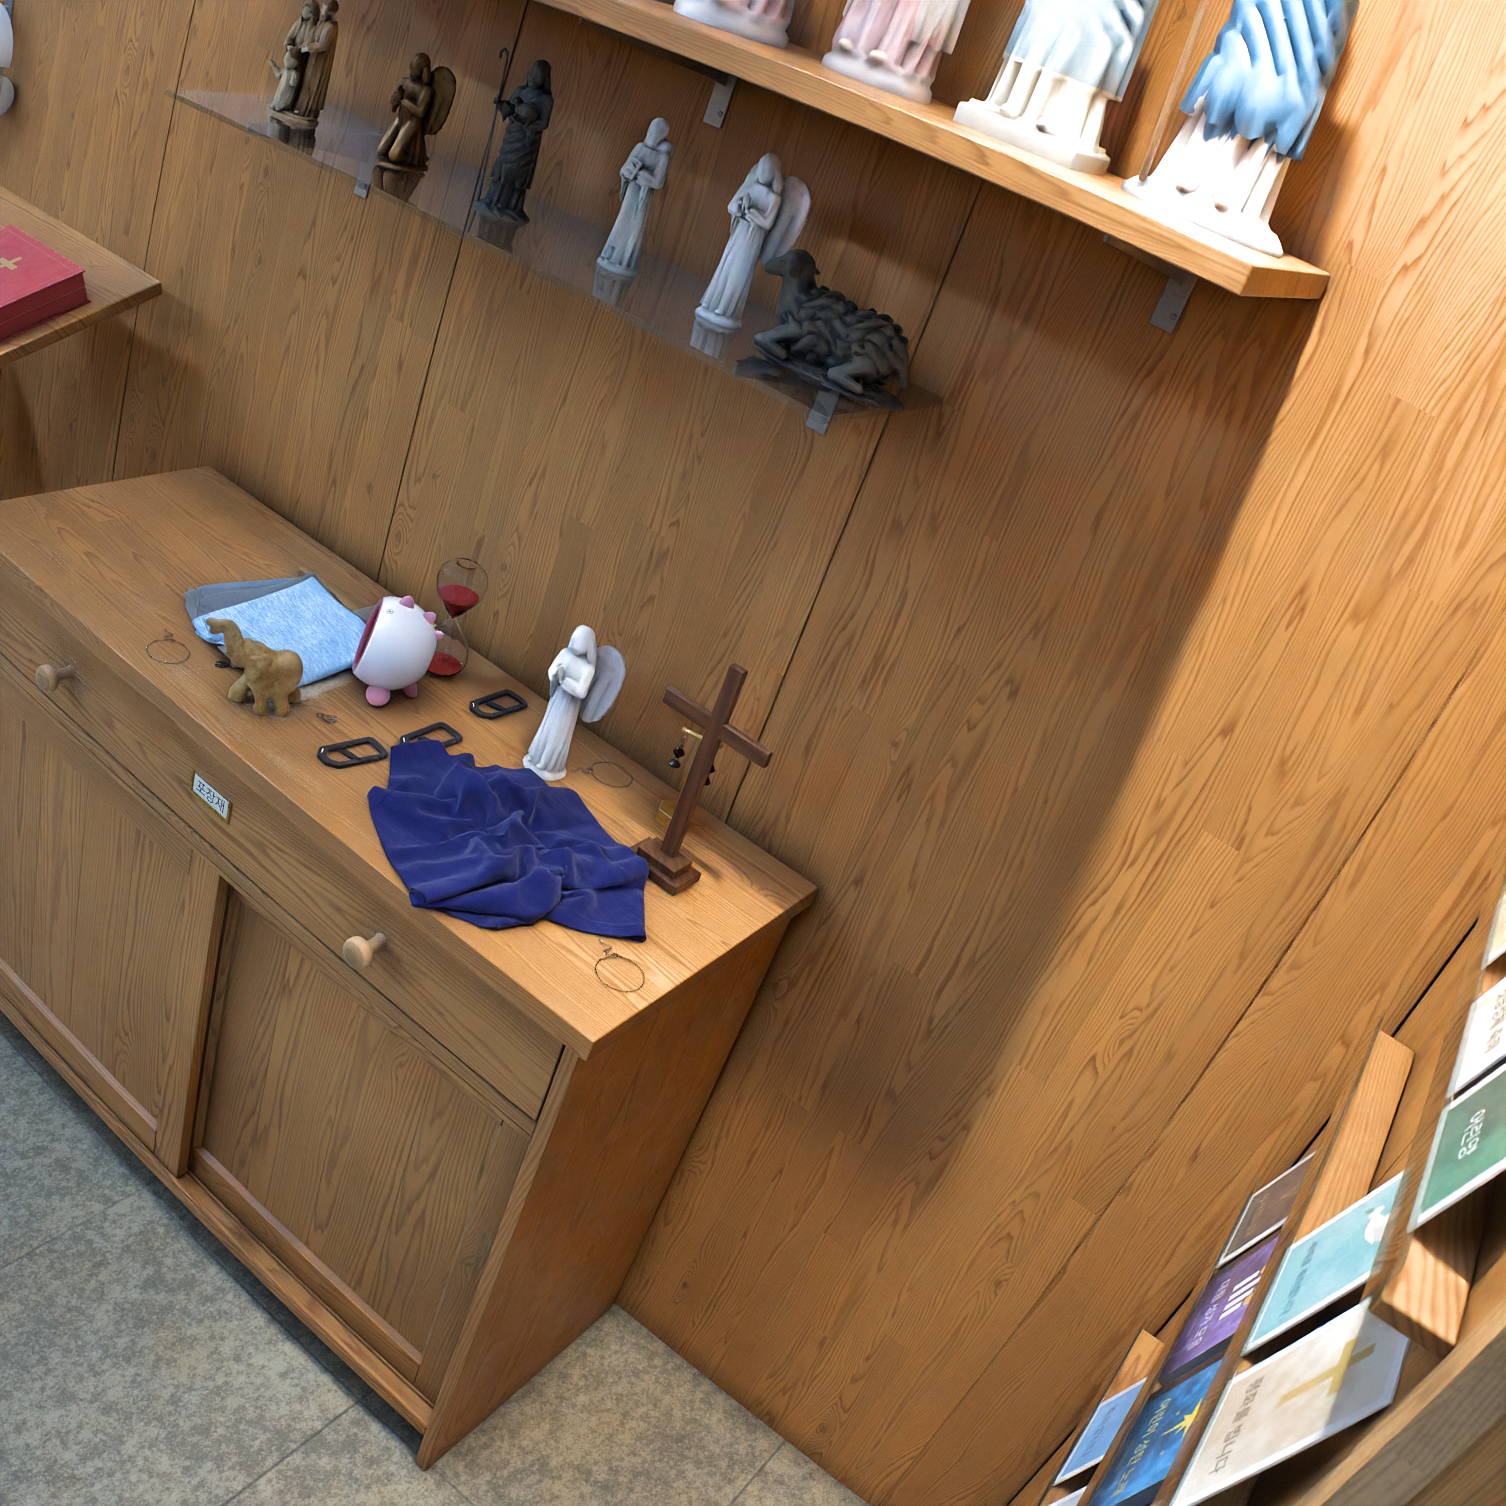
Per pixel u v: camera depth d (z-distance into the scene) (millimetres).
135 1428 1633
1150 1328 1557
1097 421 1323
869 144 1367
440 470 1794
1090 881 1456
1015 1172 1602
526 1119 1405
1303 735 1294
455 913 1382
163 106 1909
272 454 1963
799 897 1598
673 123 1479
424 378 1768
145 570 1725
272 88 1783
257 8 1762
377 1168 1643
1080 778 1432
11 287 1751
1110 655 1379
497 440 1730
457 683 1743
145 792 1628
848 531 1501
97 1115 2015
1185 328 1253
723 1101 1820
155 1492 1572
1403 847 1268
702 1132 1856
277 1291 1787
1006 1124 1592
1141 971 1450
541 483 1710
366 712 1625
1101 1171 1539
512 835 1481
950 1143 1642
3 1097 1976
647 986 1388
